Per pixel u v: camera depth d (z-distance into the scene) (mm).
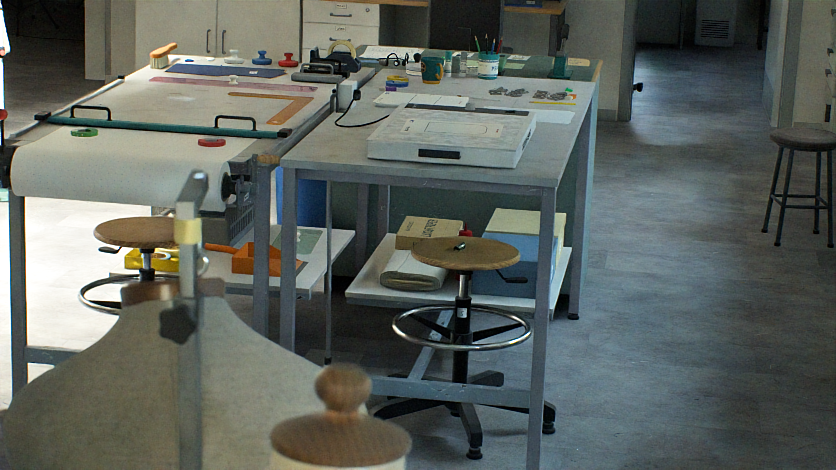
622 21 10760
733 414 5960
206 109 5904
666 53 13644
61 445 1812
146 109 5863
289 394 1812
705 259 7861
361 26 10345
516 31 10791
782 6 10713
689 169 9648
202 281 1822
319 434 1355
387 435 1370
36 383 1845
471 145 5210
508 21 10784
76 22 13992
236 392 1798
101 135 5435
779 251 8045
